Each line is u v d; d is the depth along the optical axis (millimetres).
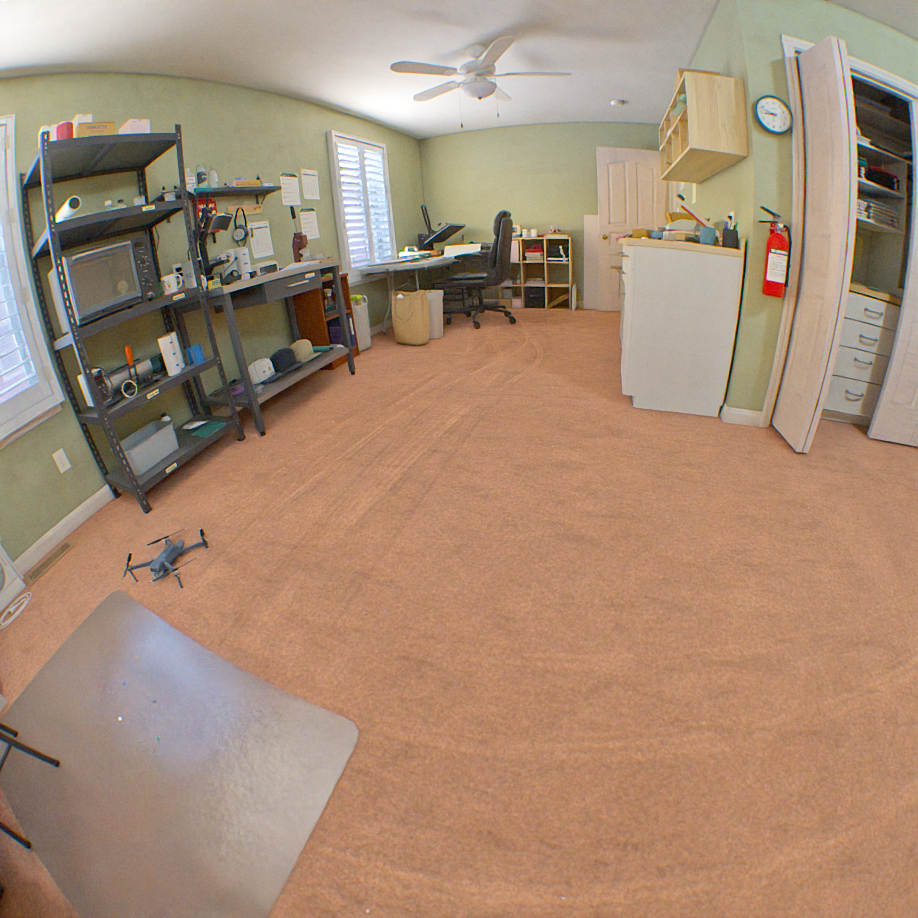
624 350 2105
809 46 689
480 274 3755
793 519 1182
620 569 1113
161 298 1410
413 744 712
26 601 923
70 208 874
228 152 1859
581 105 2964
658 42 1481
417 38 1605
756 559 1058
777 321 1523
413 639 961
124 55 767
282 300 2753
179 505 1536
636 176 3564
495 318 4325
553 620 984
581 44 1689
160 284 1579
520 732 726
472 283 3752
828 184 974
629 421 1935
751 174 1236
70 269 947
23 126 559
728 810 480
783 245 1248
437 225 4401
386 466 1715
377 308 4078
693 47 1429
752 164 1197
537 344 3258
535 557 1192
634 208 3774
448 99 2815
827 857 296
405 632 981
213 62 1255
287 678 848
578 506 1389
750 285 1494
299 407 2424
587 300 4619
